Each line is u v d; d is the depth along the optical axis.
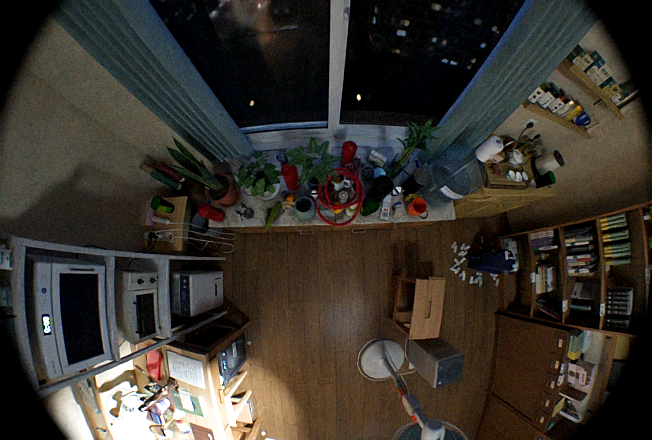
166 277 0.827
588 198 0.667
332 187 0.994
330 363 1.360
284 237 1.613
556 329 0.675
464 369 1.274
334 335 1.420
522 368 0.860
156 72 0.425
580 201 0.743
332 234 1.614
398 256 1.563
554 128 0.687
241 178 0.884
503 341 1.182
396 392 1.266
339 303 1.484
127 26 0.228
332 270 1.547
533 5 0.159
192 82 0.516
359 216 1.086
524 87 0.423
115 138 0.737
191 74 0.492
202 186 1.504
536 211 1.223
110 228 0.740
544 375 0.624
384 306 1.469
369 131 1.171
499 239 1.515
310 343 1.406
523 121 0.730
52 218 0.377
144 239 0.993
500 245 1.484
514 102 0.527
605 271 0.426
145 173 1.029
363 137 1.190
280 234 1.619
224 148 1.014
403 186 1.077
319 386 1.305
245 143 1.011
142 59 0.350
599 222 0.502
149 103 0.532
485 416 1.006
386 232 1.612
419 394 1.244
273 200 1.113
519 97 0.493
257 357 1.370
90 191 0.602
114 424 0.339
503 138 0.918
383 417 1.197
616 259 0.366
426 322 1.016
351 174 1.022
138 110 0.638
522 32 0.257
